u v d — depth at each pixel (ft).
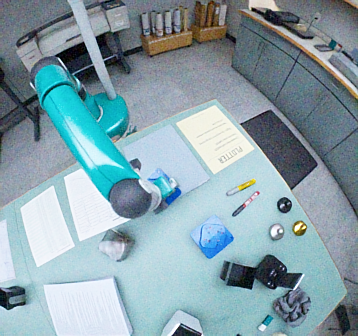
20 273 1.523
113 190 0.937
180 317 1.285
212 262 1.704
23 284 1.464
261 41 5.193
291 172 5.241
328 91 3.994
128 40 7.340
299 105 5.324
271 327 1.334
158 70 7.409
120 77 7.272
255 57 5.947
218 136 2.344
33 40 3.657
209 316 1.450
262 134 5.852
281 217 1.882
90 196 2.002
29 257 1.634
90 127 0.934
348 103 3.535
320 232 4.411
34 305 1.363
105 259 1.705
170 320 1.385
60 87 0.920
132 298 1.534
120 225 1.870
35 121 6.127
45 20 4.324
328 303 1.356
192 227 1.865
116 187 0.942
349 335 2.617
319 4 3.484
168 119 2.472
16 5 3.029
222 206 1.958
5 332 1.061
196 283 1.612
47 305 1.395
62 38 4.289
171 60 7.760
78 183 2.071
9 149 5.797
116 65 7.727
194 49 8.239
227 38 8.957
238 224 1.869
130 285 1.595
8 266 1.533
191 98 6.598
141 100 6.583
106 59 5.516
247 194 2.012
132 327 1.385
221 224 1.785
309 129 5.395
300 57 4.250
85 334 1.224
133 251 1.753
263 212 1.916
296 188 5.052
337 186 5.031
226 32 8.724
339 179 4.958
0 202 4.784
